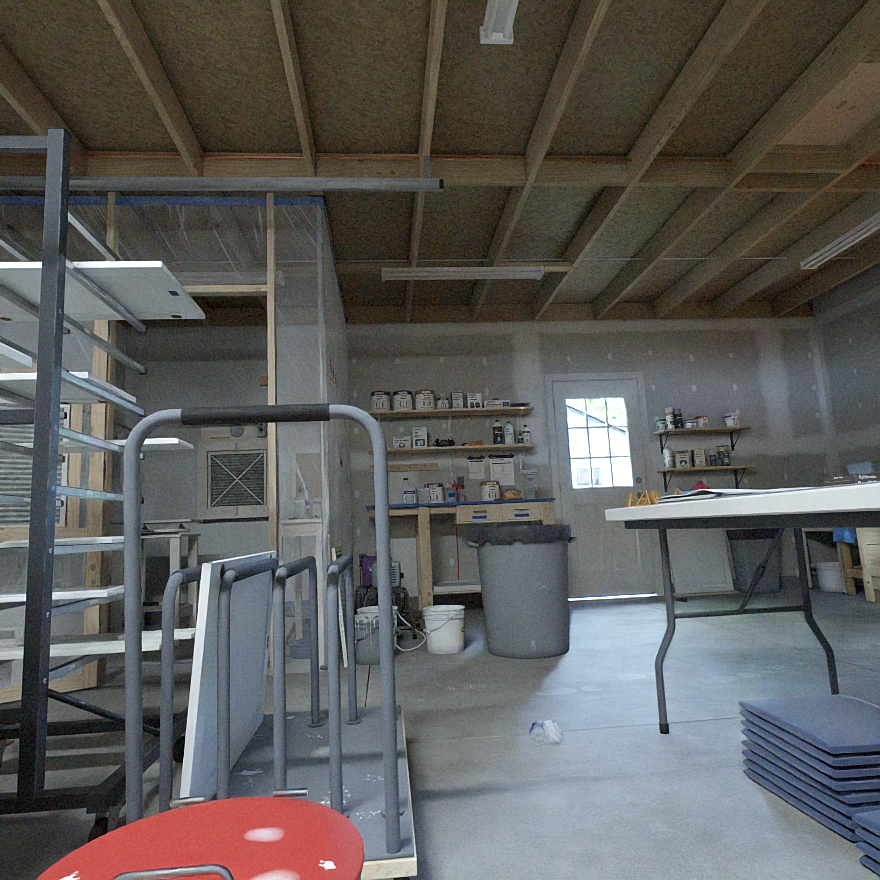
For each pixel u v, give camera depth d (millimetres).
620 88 2955
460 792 1596
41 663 1390
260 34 2540
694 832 1340
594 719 2133
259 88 2846
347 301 5522
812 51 2774
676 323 5850
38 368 1479
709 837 1316
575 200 3966
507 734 2021
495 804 1518
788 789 1441
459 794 1584
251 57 2660
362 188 3034
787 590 5405
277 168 3313
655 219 4267
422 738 2020
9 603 1707
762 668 2728
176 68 2702
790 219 4357
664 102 3027
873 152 3269
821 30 2655
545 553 3196
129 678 1029
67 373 1566
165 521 4194
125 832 622
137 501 1056
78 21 2436
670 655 3069
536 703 2354
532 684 2636
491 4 2177
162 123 3054
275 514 3135
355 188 3031
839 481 1816
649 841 1311
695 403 5750
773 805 1446
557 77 2783
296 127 3130
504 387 5617
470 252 4648
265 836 597
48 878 551
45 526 1429
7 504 2793
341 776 1196
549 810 1473
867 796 1278
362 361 5541
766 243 4727
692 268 5139
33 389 1755
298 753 1549
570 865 1233
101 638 1813
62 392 1805
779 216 4010
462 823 1428
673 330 5837
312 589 1813
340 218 4057
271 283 3309
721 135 3357
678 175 3510
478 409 5320
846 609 4232
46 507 1435
